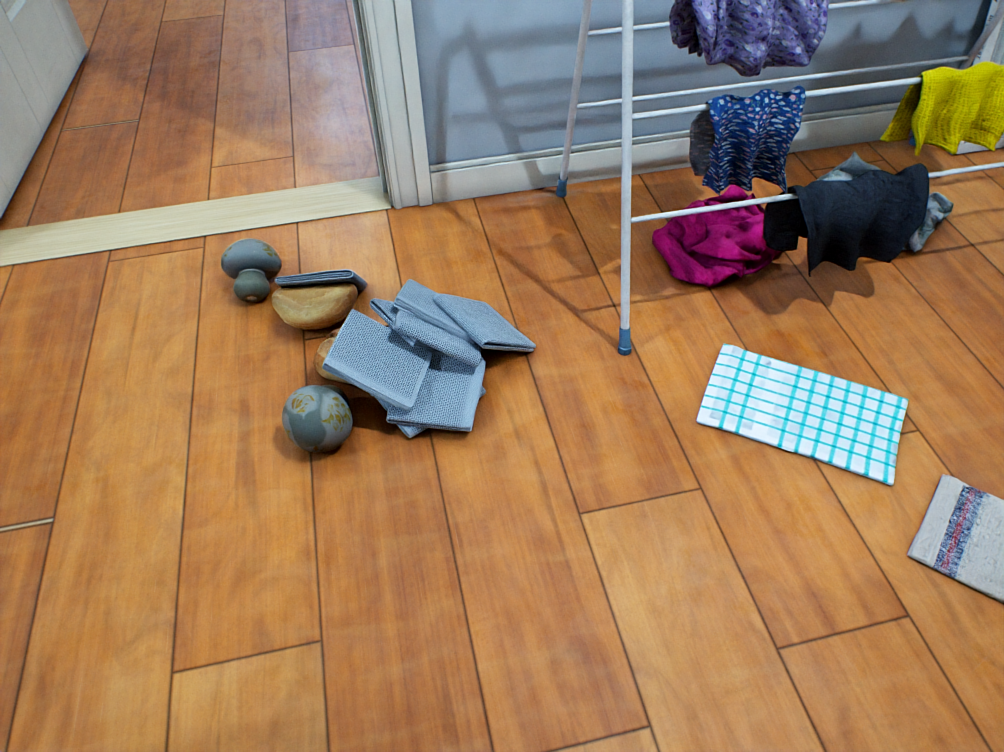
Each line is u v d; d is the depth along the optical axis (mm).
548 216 1641
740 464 1190
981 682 954
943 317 1409
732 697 948
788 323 1404
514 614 1028
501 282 1495
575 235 1594
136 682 971
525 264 1531
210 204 1685
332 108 1978
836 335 1381
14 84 1775
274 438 1239
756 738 915
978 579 1042
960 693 946
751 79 1650
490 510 1140
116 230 1626
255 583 1064
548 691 957
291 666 983
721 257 1462
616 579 1060
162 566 1084
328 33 2292
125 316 1445
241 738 924
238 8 2435
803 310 1427
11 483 1186
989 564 1058
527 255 1551
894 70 1715
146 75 2126
